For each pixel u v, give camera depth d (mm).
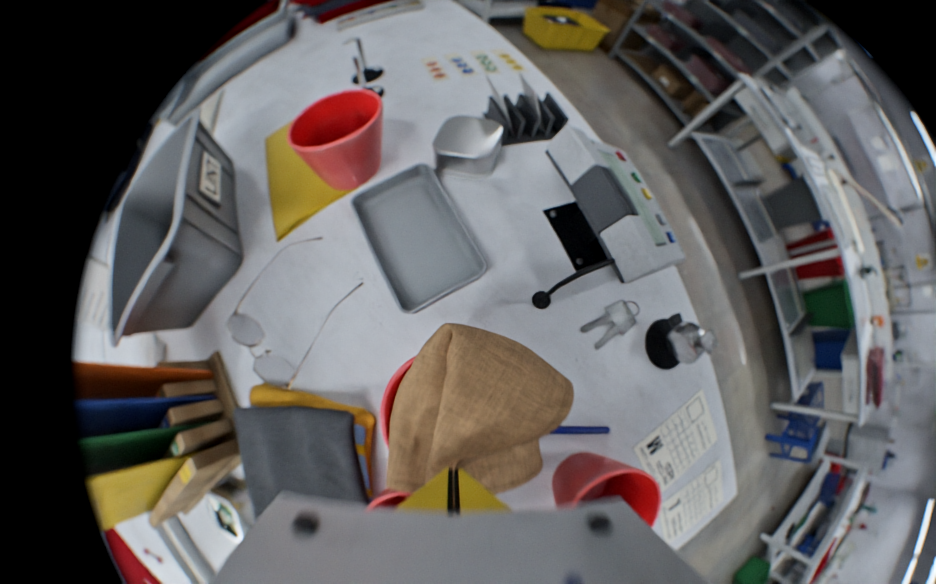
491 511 77
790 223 1357
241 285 194
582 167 193
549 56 1105
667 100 1217
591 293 302
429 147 243
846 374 955
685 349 279
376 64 194
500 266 276
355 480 213
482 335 176
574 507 64
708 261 1453
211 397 167
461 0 687
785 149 704
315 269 225
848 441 2596
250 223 187
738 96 670
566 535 52
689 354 278
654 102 1334
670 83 1102
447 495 92
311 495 203
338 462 210
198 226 95
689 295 1415
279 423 192
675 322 278
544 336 292
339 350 239
